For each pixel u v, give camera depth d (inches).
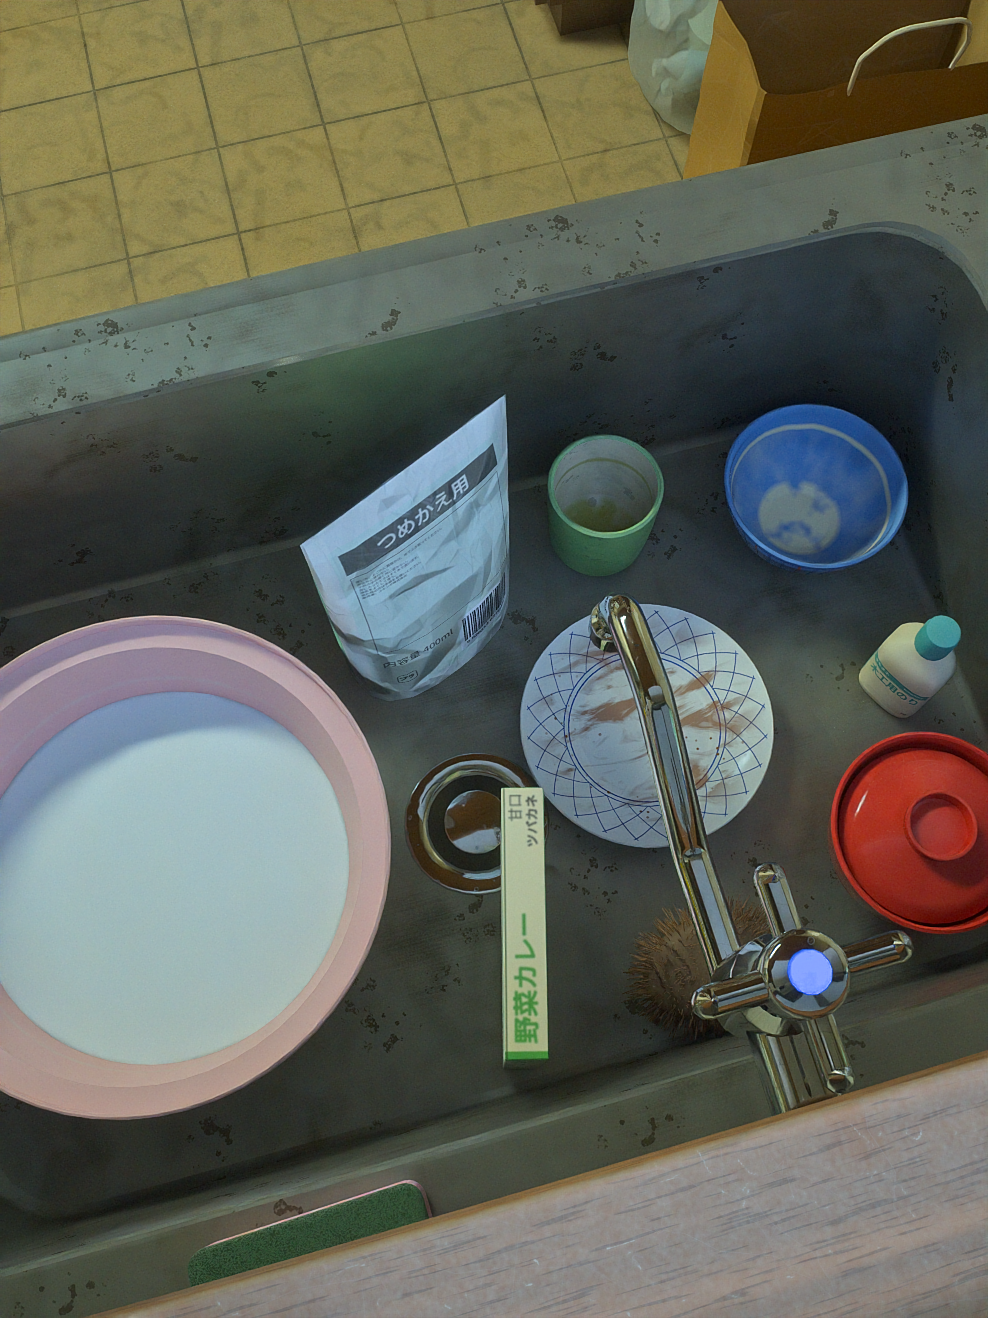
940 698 31.84
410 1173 21.25
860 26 57.12
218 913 28.11
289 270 27.42
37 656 28.15
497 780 31.12
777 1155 13.19
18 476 27.75
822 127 53.05
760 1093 21.67
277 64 69.77
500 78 69.37
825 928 29.89
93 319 26.98
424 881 30.30
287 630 32.50
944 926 27.75
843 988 14.68
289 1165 26.45
